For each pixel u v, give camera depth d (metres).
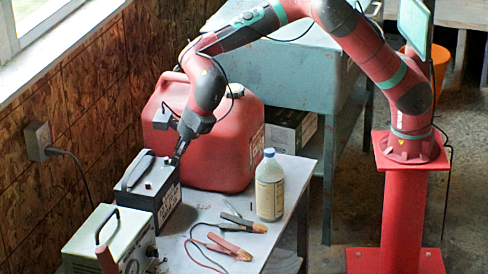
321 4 2.330
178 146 2.570
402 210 2.934
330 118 3.080
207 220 2.596
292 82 3.035
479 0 4.490
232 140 2.587
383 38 2.422
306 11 2.422
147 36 3.046
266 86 3.082
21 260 2.472
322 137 3.466
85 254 2.220
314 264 3.289
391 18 4.382
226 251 2.438
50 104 2.489
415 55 2.660
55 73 2.489
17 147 2.359
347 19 2.338
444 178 3.773
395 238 3.005
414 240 3.010
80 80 2.636
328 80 2.980
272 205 2.535
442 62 4.147
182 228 2.564
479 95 4.418
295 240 3.419
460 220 3.508
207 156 2.640
